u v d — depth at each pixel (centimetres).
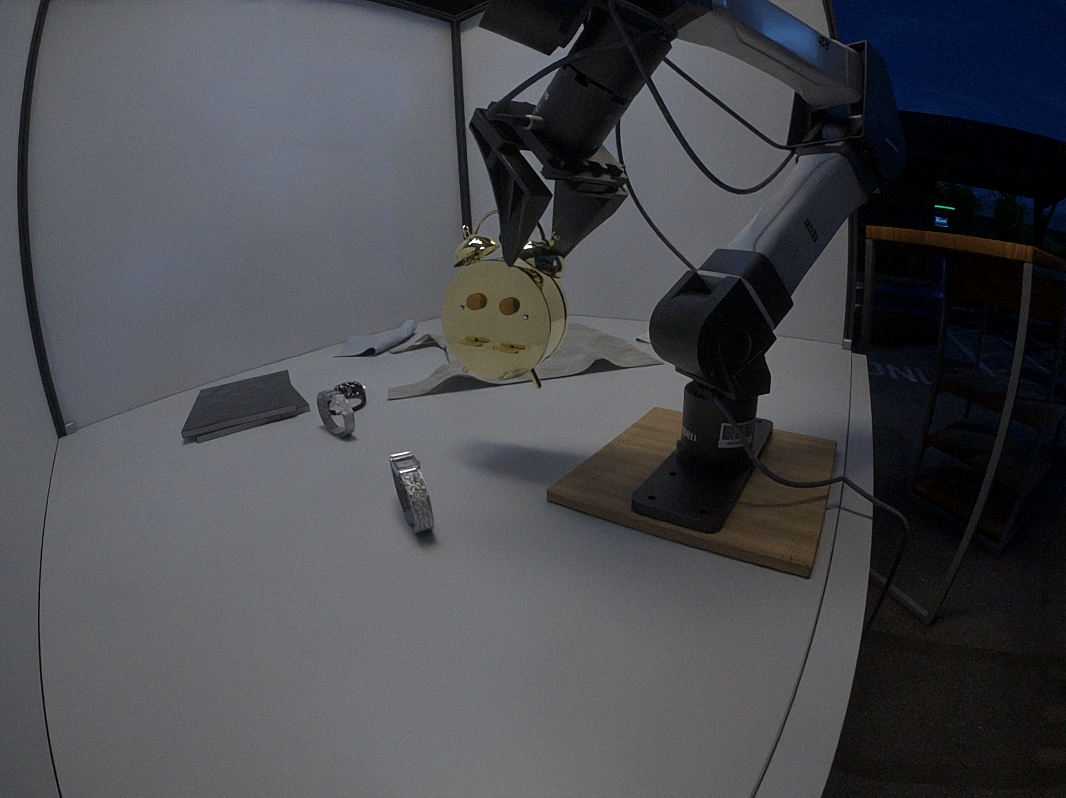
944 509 126.2
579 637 23.2
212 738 15.2
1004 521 100.3
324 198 94.5
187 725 15.5
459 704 19.2
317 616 24.9
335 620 24.7
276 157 82.9
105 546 29.1
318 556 30.8
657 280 100.7
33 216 45.3
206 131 68.9
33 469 33.2
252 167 79.2
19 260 43.1
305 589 27.3
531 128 29.5
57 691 14.0
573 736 17.2
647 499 32.3
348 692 19.6
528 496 38.1
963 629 76.0
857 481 34.5
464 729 17.8
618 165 32.9
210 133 69.8
